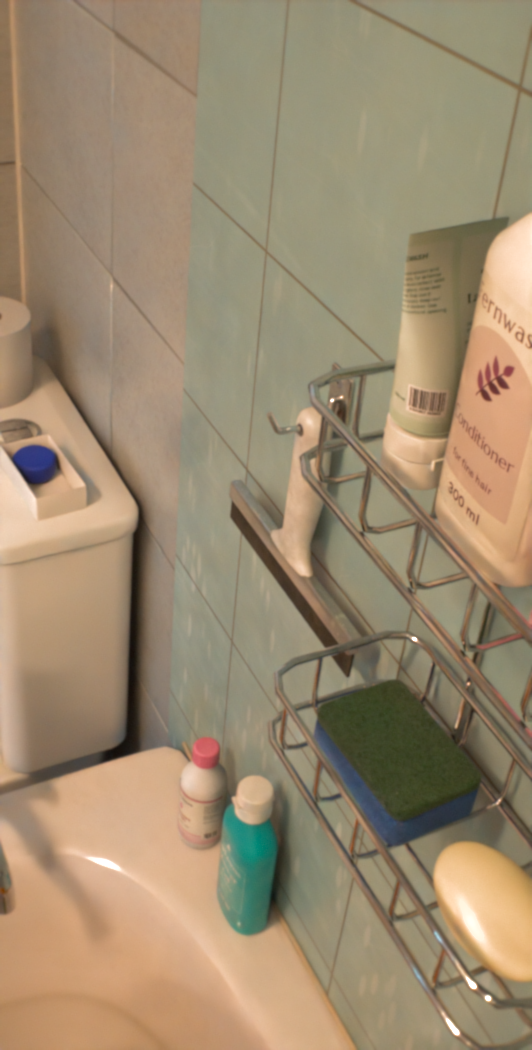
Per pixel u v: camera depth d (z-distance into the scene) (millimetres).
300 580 856
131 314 1193
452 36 605
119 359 1260
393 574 548
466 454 539
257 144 837
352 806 643
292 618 963
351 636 804
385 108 678
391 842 675
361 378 615
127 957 1228
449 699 757
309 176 778
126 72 1063
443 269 541
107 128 1141
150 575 1325
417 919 868
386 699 728
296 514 839
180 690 1287
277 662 1013
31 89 1349
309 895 1062
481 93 594
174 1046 1229
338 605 878
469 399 529
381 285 725
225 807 1190
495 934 609
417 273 534
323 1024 1055
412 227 679
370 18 671
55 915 1223
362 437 640
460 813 691
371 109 691
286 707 700
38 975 1267
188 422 1086
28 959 1250
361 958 982
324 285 792
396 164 680
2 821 1208
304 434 799
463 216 632
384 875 905
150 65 1008
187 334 1041
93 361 1350
